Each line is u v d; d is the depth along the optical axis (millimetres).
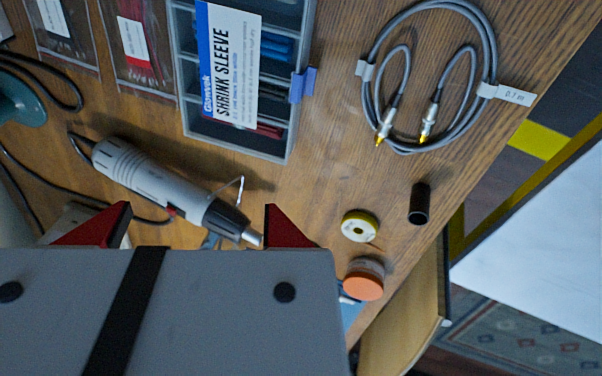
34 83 412
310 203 435
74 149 487
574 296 553
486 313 1763
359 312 572
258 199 456
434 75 293
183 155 437
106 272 103
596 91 664
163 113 399
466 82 290
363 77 299
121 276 103
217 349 89
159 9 316
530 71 271
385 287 512
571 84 667
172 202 409
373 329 768
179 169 457
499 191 1268
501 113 299
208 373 85
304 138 371
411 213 346
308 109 347
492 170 1218
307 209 444
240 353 89
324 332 95
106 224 145
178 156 441
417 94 307
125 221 153
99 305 95
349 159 374
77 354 86
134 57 350
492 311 1739
